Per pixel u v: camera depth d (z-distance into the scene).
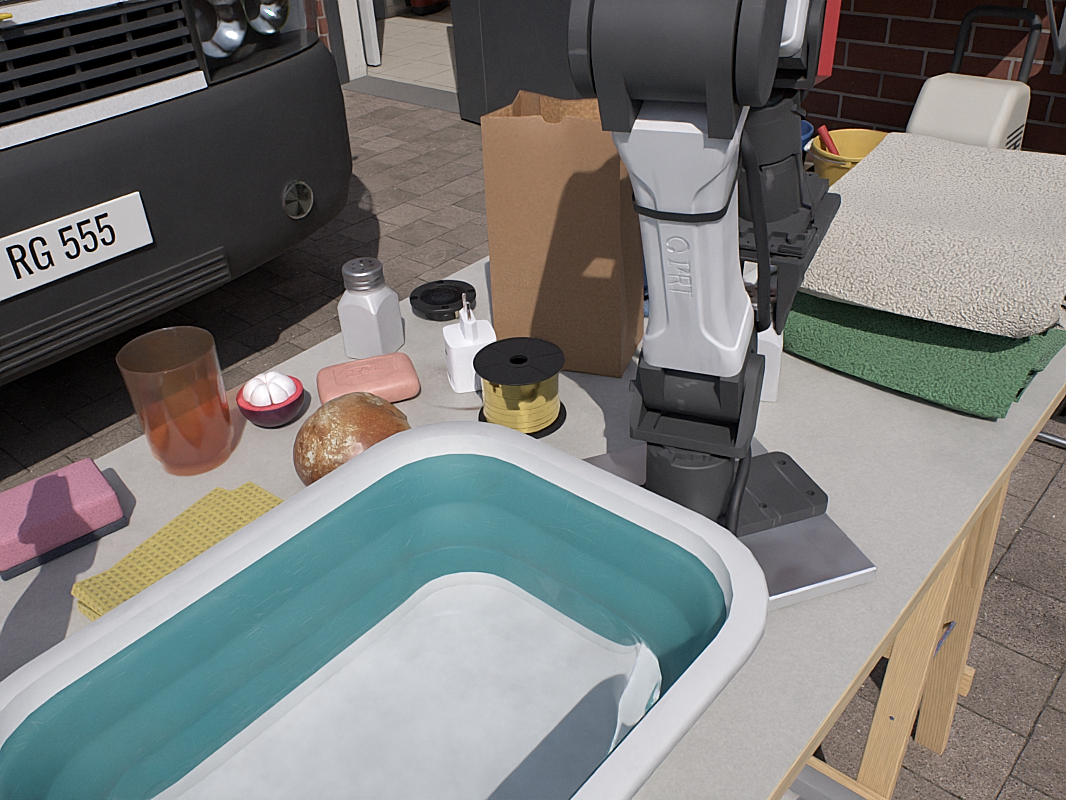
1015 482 1.943
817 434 0.808
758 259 0.589
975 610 1.216
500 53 3.870
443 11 6.320
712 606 0.511
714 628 0.497
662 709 0.436
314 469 0.759
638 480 0.749
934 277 0.802
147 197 1.955
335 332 2.661
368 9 4.995
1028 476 1.956
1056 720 1.466
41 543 0.719
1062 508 1.868
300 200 2.303
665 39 0.430
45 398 2.458
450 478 0.633
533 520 0.612
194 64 2.009
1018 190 0.892
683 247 0.531
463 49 4.044
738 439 0.638
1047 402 0.826
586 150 0.799
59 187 1.815
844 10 2.992
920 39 2.879
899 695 1.116
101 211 1.878
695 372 0.634
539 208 0.842
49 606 0.690
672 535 0.548
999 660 1.568
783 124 0.703
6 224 1.761
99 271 1.927
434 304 1.008
